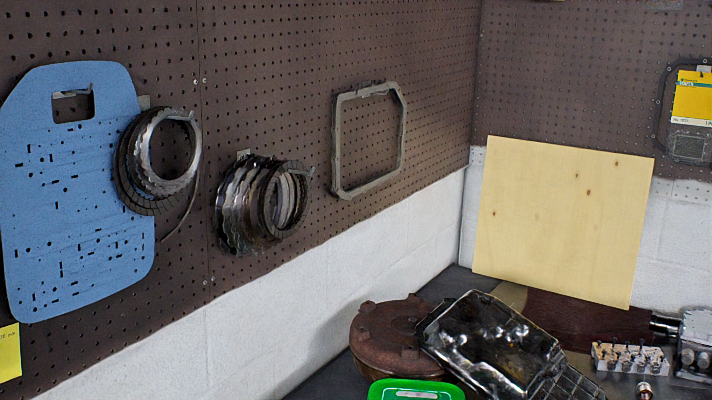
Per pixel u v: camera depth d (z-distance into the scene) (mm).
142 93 1027
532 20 2005
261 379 1472
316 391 1594
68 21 900
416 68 1782
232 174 1209
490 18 2069
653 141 1896
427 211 2064
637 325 1935
